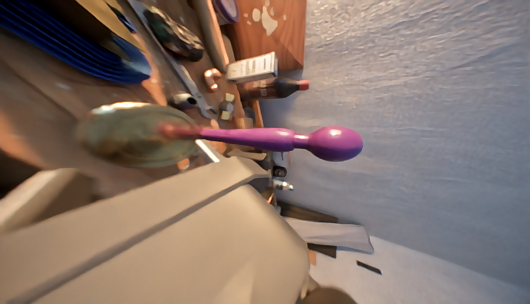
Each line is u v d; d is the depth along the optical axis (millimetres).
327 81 360
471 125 308
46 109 100
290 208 948
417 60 271
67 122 109
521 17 202
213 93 256
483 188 392
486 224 472
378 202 614
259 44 328
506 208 406
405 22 245
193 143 144
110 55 114
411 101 319
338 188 658
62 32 92
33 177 467
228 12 251
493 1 202
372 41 277
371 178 533
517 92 250
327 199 764
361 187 592
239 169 60
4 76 85
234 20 268
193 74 211
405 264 723
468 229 519
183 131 131
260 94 336
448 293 612
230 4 253
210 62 240
